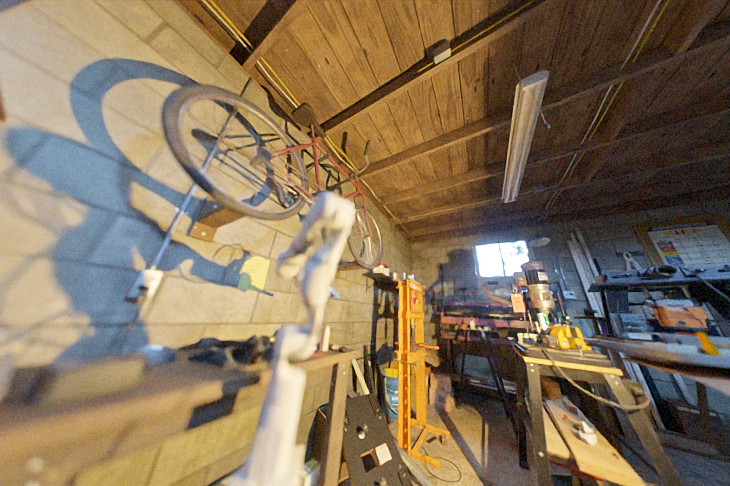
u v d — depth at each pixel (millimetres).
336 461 818
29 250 551
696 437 1569
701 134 1586
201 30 1023
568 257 2571
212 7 1060
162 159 823
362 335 1960
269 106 1338
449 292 3182
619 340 1100
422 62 1239
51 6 636
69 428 308
